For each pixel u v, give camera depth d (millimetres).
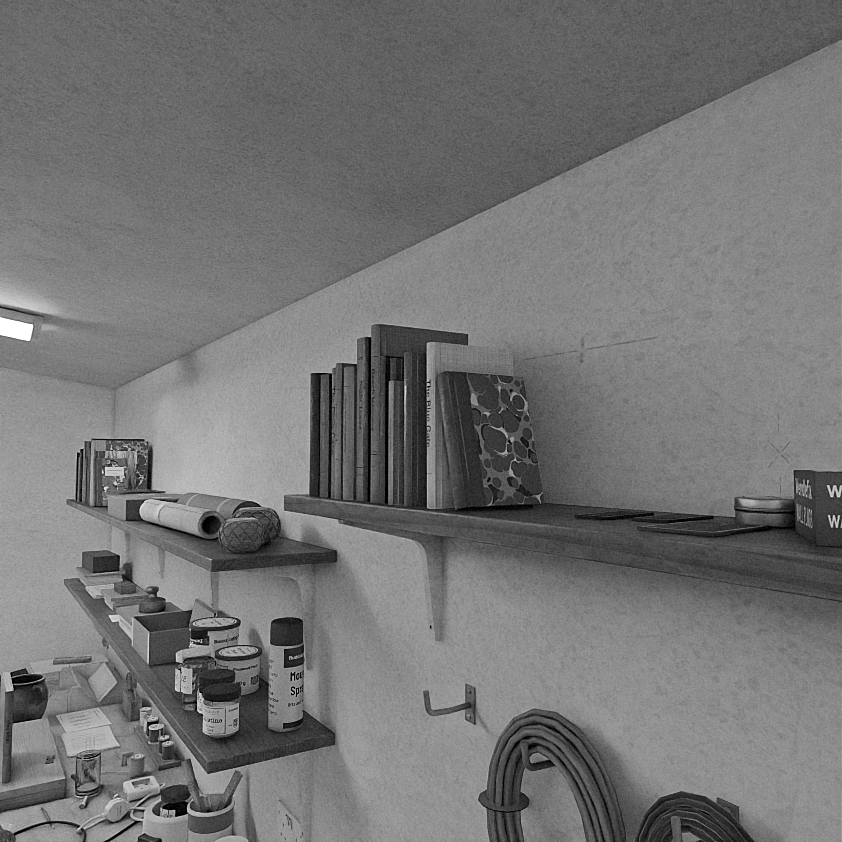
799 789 602
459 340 945
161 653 1802
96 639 3446
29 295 1846
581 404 832
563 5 596
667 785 714
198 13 666
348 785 1295
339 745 1331
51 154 1004
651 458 744
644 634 744
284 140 879
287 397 1608
